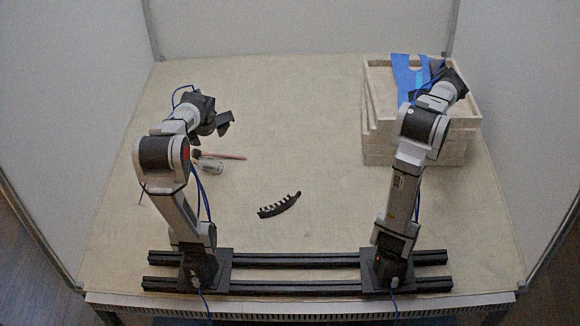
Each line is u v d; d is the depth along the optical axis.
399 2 1.645
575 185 0.857
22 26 0.876
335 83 1.674
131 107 1.589
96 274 1.139
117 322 1.291
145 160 0.782
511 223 1.207
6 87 0.836
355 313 1.058
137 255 1.183
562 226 0.879
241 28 1.745
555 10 0.894
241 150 1.448
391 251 0.997
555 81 0.934
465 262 1.131
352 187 1.326
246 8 1.683
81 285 1.096
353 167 1.381
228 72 1.749
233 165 1.404
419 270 1.125
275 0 1.658
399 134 0.834
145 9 1.661
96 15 1.262
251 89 1.666
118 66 1.458
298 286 1.083
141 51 1.670
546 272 2.017
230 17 1.710
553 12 0.905
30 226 0.912
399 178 0.854
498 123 1.313
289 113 1.564
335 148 1.439
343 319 1.083
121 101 1.496
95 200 1.294
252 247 1.195
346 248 1.183
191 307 1.078
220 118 1.163
